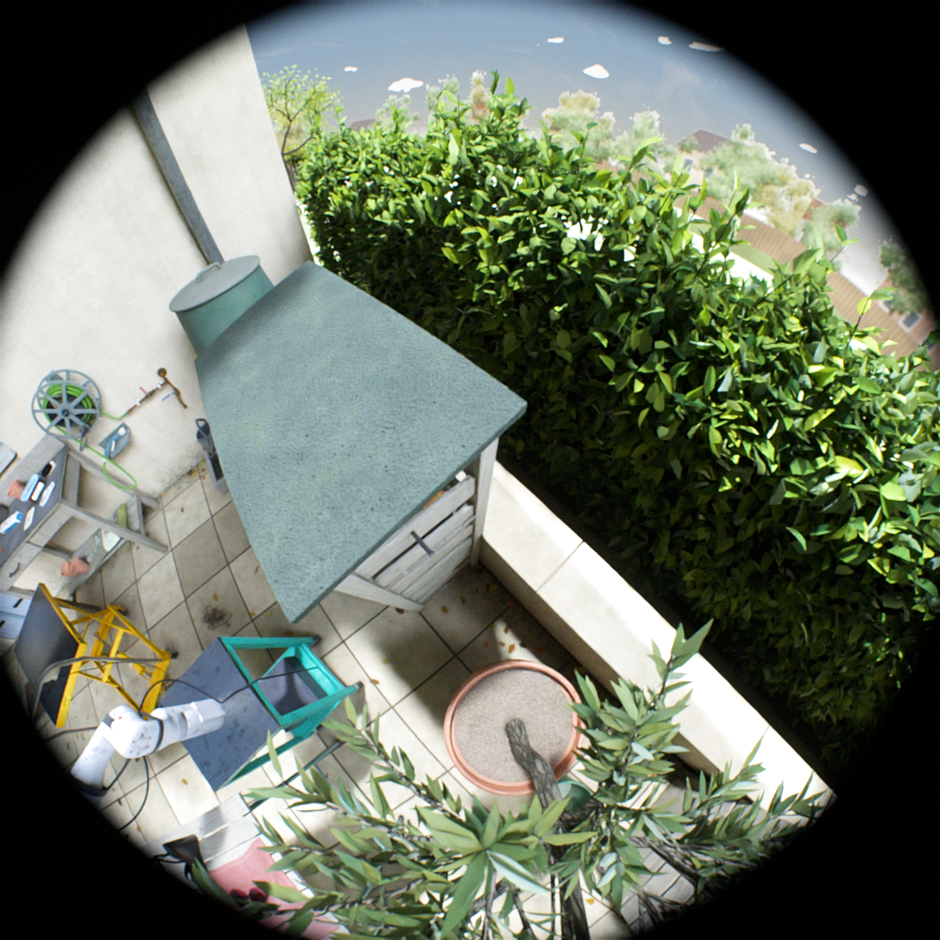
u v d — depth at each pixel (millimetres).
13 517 690
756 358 461
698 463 640
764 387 444
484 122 639
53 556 1161
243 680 631
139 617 1282
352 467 446
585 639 851
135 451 1422
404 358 507
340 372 527
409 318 1396
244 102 678
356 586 555
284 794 163
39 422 827
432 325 1394
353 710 297
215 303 913
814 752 738
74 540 1277
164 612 1320
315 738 1069
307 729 937
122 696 914
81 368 914
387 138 1045
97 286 779
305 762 1002
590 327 712
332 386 518
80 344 852
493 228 699
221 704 588
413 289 1200
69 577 1138
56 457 927
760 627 784
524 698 889
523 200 658
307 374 547
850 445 407
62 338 760
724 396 531
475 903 191
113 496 1424
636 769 205
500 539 1032
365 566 544
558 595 928
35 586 1078
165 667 1068
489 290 763
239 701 599
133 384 1205
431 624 1373
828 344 367
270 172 1019
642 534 954
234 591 1423
